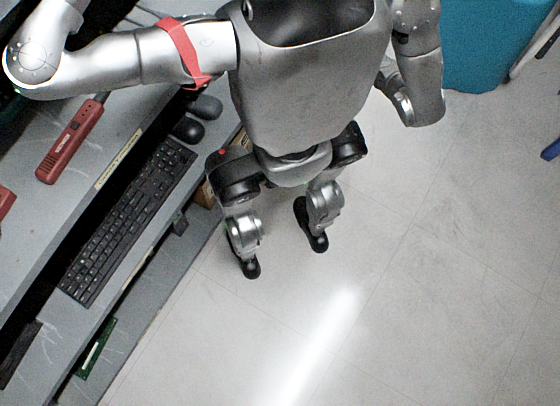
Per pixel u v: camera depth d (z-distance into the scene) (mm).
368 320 1545
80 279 1052
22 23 465
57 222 716
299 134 734
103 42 503
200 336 1524
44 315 1044
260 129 677
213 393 1469
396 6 569
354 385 1480
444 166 1718
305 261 1604
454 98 1811
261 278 1585
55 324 1038
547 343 1520
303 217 1609
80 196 729
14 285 684
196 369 1491
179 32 522
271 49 530
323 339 1525
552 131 1777
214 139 1184
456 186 1695
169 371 1487
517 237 1637
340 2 517
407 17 579
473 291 1576
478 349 1516
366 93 692
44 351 1018
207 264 1597
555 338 1525
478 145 1748
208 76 555
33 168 744
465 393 1471
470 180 1703
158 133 1168
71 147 733
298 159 873
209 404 1458
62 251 1075
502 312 1554
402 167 1714
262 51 532
